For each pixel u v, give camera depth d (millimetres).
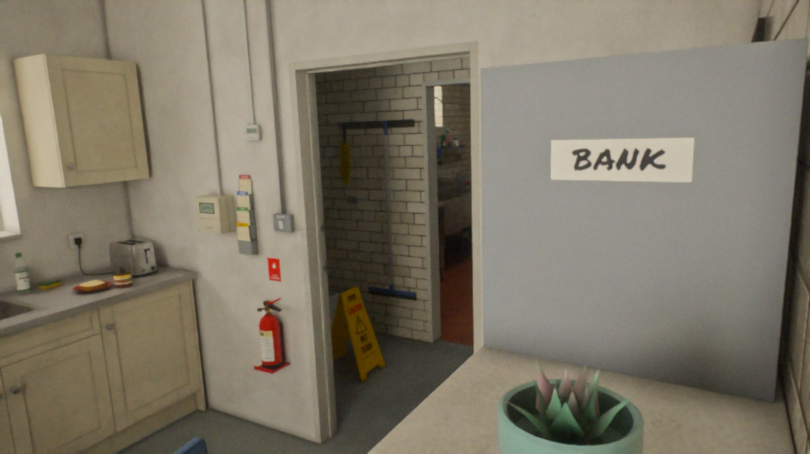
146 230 3496
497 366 591
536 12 2054
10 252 2970
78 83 2919
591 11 1958
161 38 3111
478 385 550
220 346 3329
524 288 604
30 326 2504
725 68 471
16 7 2922
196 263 3305
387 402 3476
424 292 4359
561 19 2014
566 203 563
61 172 2876
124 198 3517
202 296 3331
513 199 592
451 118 7604
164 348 3179
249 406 3291
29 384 2560
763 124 463
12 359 2484
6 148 2923
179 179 3248
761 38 1292
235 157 2982
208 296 3303
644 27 1883
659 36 1865
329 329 3043
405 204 4304
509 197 594
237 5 2785
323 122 4565
